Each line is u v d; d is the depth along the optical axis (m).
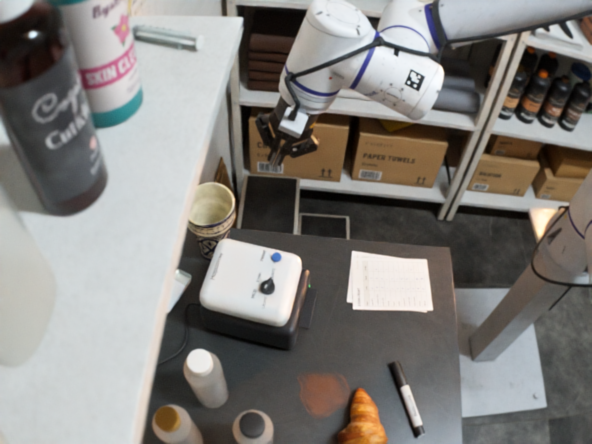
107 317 0.301
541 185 1.952
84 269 0.322
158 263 0.330
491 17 0.679
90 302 0.306
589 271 0.872
